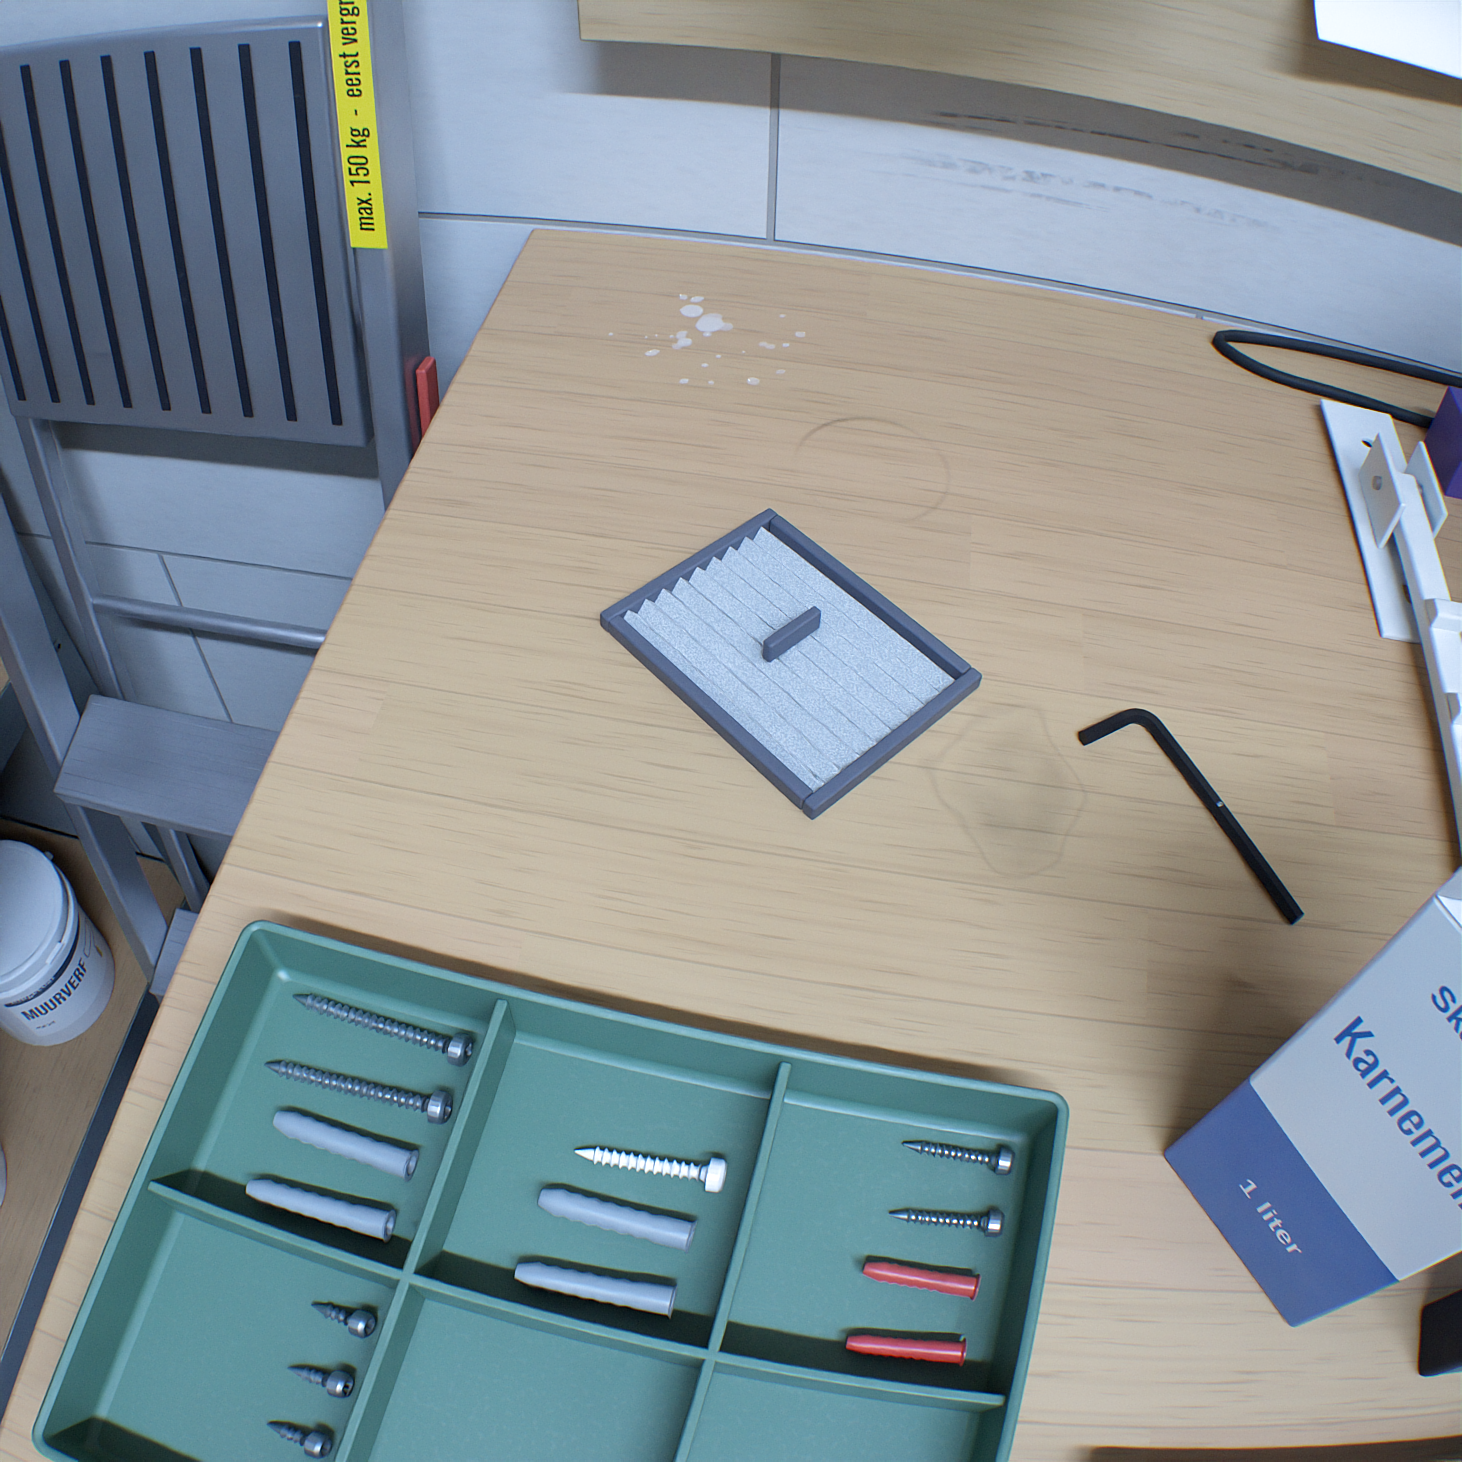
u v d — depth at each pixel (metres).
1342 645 0.400
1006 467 0.469
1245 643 0.404
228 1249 0.290
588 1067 0.322
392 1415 0.260
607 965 0.345
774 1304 0.275
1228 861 0.349
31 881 1.088
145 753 0.867
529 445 0.490
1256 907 0.337
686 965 0.343
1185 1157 0.279
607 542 0.453
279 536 0.848
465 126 0.569
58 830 1.369
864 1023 0.328
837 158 0.535
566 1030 0.318
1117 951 0.334
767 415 0.495
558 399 0.508
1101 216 0.517
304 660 0.957
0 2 0.550
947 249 0.556
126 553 0.908
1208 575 0.427
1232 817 0.353
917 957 0.339
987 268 0.558
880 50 0.449
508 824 0.378
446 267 0.640
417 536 0.461
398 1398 0.263
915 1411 0.252
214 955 0.352
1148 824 0.361
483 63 0.539
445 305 0.660
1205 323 0.532
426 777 0.390
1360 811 0.354
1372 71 0.379
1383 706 0.381
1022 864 0.356
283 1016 0.335
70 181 0.592
